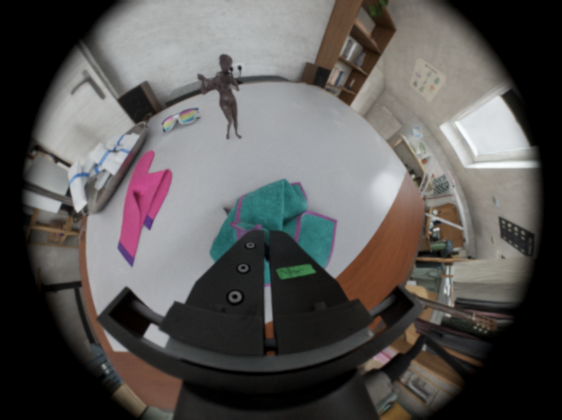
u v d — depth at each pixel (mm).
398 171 305
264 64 511
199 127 202
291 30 255
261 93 309
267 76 547
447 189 348
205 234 136
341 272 149
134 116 185
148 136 169
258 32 235
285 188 151
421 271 613
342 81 856
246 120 228
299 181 190
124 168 105
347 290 139
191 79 360
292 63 562
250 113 243
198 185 157
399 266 168
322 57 487
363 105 1440
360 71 592
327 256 151
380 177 250
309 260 62
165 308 73
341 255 158
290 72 655
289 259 62
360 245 170
